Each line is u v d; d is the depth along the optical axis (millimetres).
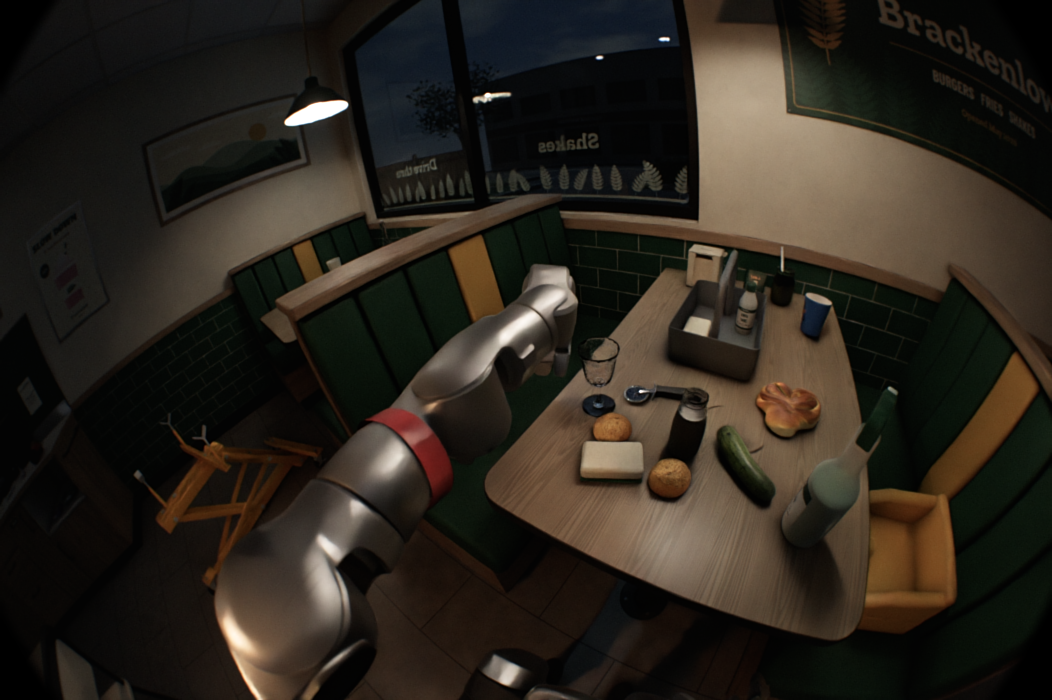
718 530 425
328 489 147
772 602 301
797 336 793
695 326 841
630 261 1399
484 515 818
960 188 353
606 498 520
